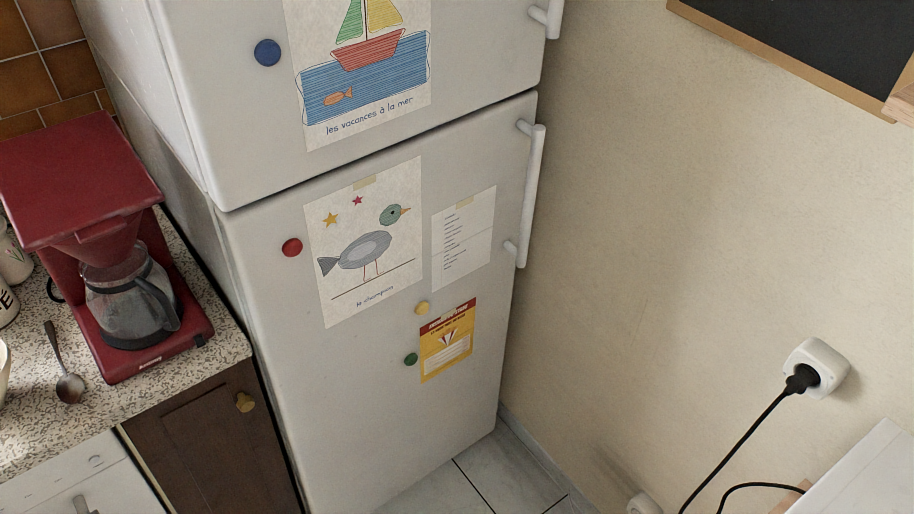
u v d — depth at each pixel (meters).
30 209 0.900
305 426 1.372
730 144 0.985
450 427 1.808
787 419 1.124
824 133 0.862
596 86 1.157
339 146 0.979
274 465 1.482
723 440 1.280
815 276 0.963
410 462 1.787
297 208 1.002
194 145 0.877
